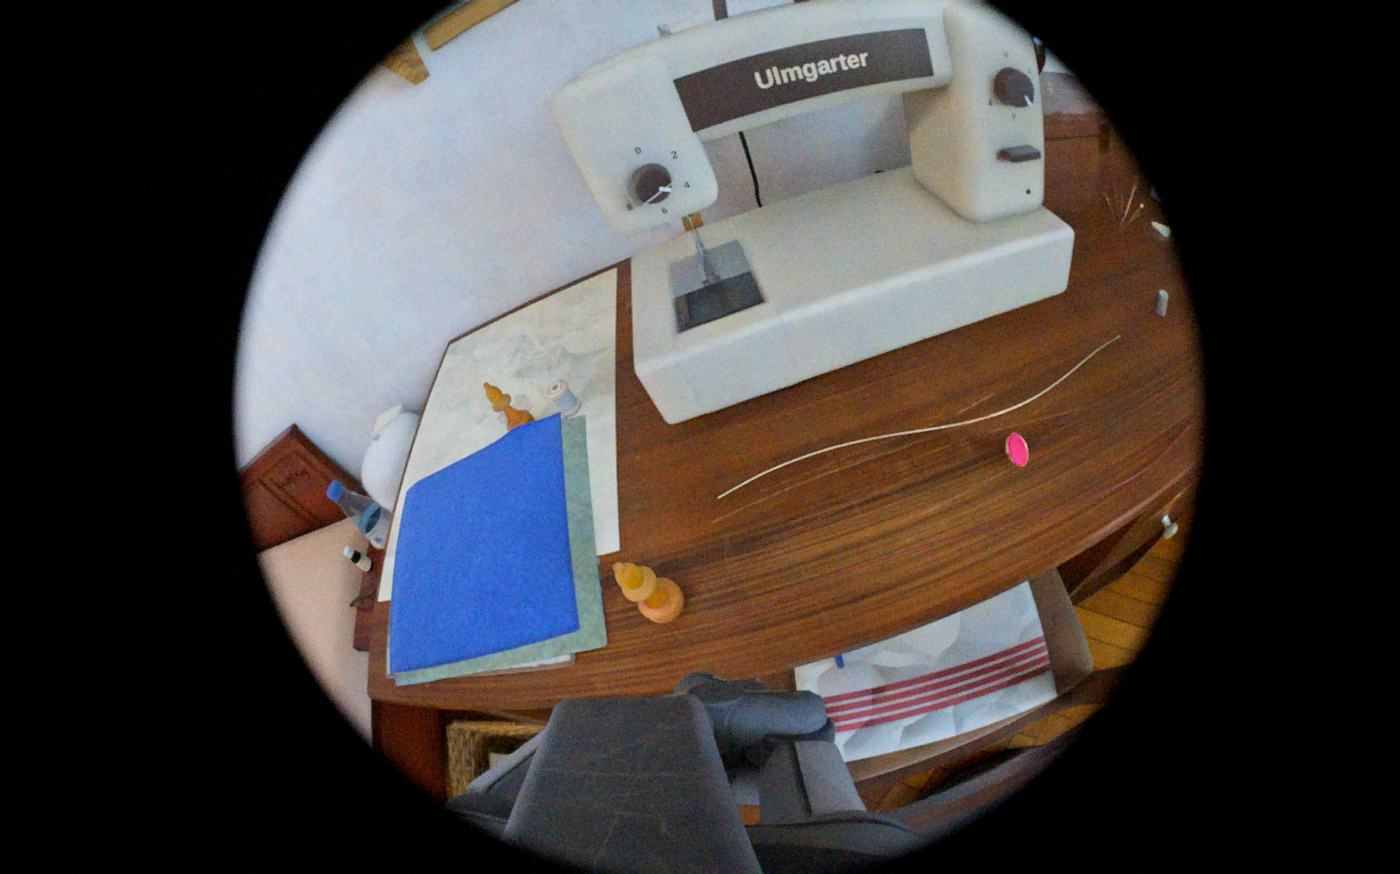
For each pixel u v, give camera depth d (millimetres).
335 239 519
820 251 373
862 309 337
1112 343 311
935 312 349
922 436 326
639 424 421
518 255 626
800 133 564
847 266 350
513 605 327
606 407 449
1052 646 411
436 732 759
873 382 371
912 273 325
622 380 468
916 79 257
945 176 342
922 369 363
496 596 337
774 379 375
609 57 256
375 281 592
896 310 343
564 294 630
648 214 306
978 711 396
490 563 360
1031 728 627
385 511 674
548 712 504
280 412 710
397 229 546
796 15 223
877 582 271
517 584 339
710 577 308
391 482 592
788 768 71
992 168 300
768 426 376
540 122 497
